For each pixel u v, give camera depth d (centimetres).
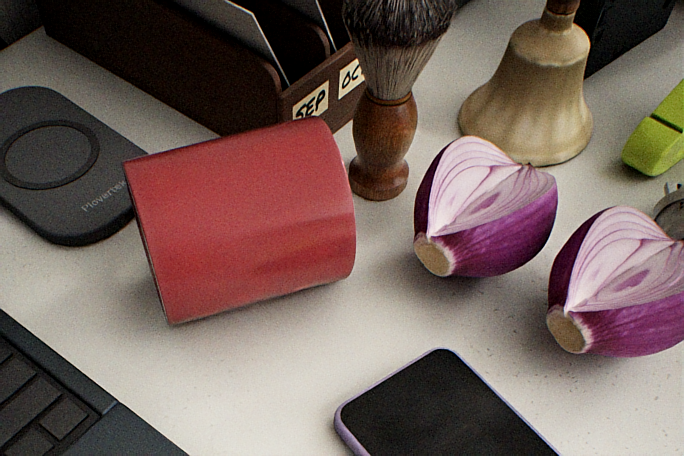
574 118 41.1
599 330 30.5
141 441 31.9
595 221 31.3
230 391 35.1
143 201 30.5
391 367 35.4
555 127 40.8
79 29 47.2
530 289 37.4
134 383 35.5
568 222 39.7
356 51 34.1
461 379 33.3
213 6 36.7
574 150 41.7
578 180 41.3
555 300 31.6
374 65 33.8
